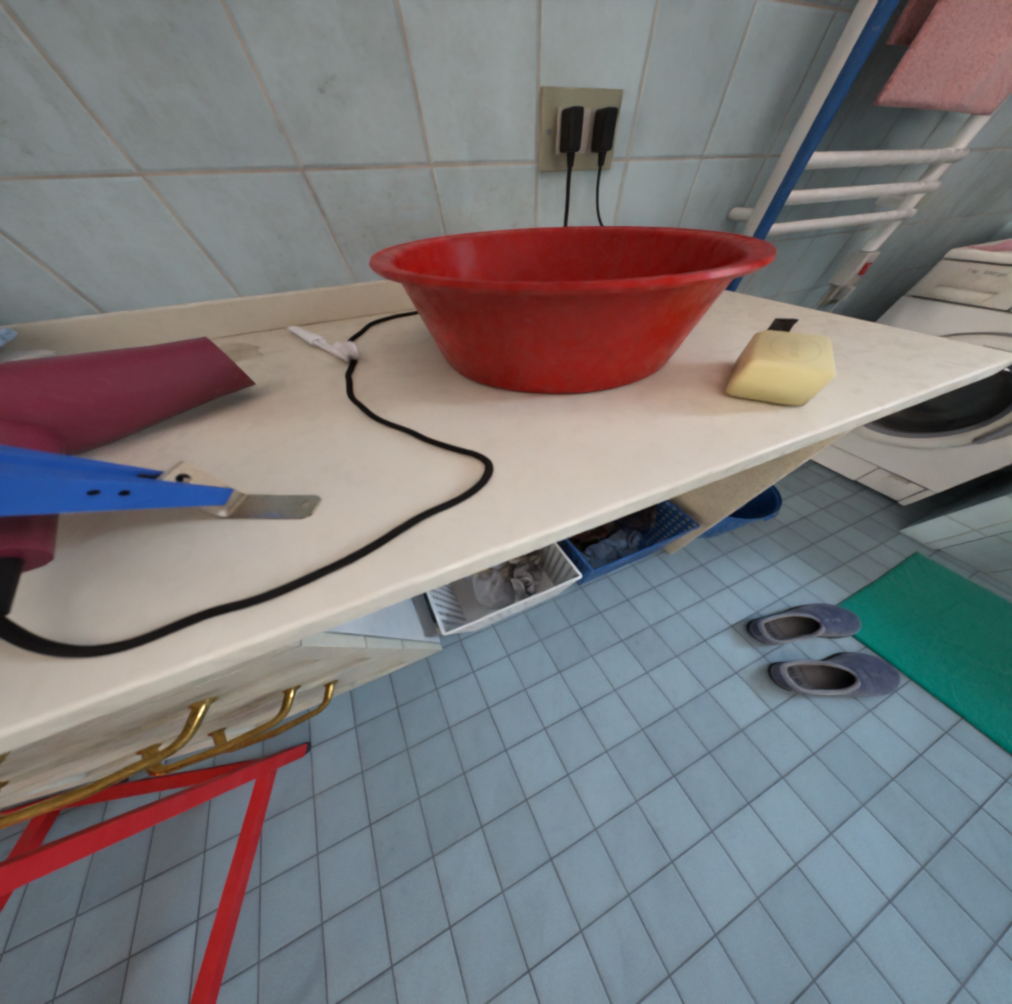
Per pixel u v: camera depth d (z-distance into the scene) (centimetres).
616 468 20.8
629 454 21.8
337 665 43.3
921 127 59.0
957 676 74.8
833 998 46.6
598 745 68.2
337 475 21.2
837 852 56.5
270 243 37.6
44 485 11.1
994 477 121.7
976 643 79.8
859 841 57.3
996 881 53.7
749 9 37.2
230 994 48.4
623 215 51.0
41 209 29.7
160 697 24.1
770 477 58.4
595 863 56.5
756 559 99.5
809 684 73.8
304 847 59.0
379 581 15.4
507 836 59.1
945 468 97.8
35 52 24.0
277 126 31.0
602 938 50.9
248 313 41.2
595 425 24.4
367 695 76.3
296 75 29.1
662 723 70.5
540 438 23.5
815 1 38.9
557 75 35.5
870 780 62.9
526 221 46.3
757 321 40.0
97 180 29.6
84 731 23.7
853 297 99.3
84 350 37.9
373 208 38.7
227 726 45.1
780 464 55.6
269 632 13.8
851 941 50.0
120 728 28.7
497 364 25.4
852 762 64.9
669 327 22.6
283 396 29.6
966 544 93.8
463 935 51.5
